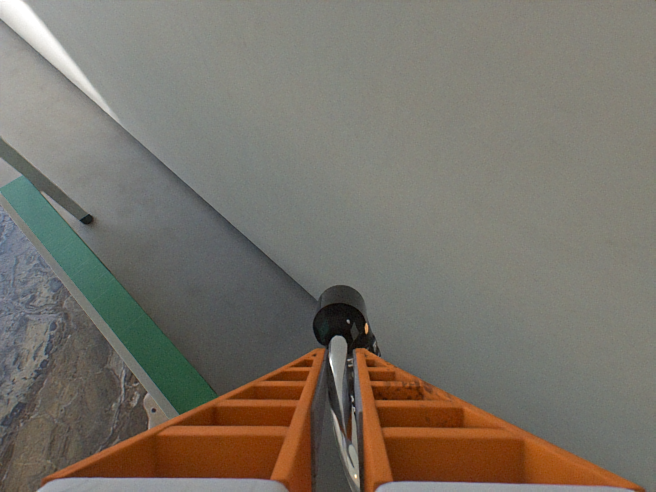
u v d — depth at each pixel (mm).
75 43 1007
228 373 954
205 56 485
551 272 299
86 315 255
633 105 182
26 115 1500
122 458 62
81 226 1209
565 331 338
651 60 166
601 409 384
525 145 238
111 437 216
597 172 217
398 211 403
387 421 80
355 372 110
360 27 268
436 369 687
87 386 231
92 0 659
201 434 68
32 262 279
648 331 270
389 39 257
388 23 249
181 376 720
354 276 660
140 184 1295
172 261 1131
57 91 1576
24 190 978
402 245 450
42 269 275
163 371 726
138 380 232
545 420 499
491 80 224
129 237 1181
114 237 1183
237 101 509
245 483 51
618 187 214
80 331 250
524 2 185
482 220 315
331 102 355
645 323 267
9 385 233
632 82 176
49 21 1054
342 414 113
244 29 377
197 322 1027
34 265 277
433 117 277
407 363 805
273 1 317
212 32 429
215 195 1056
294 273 1010
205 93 574
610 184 216
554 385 418
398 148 330
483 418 74
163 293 1076
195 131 757
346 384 120
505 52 207
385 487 50
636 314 267
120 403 225
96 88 1259
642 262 236
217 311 1042
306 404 81
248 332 1008
